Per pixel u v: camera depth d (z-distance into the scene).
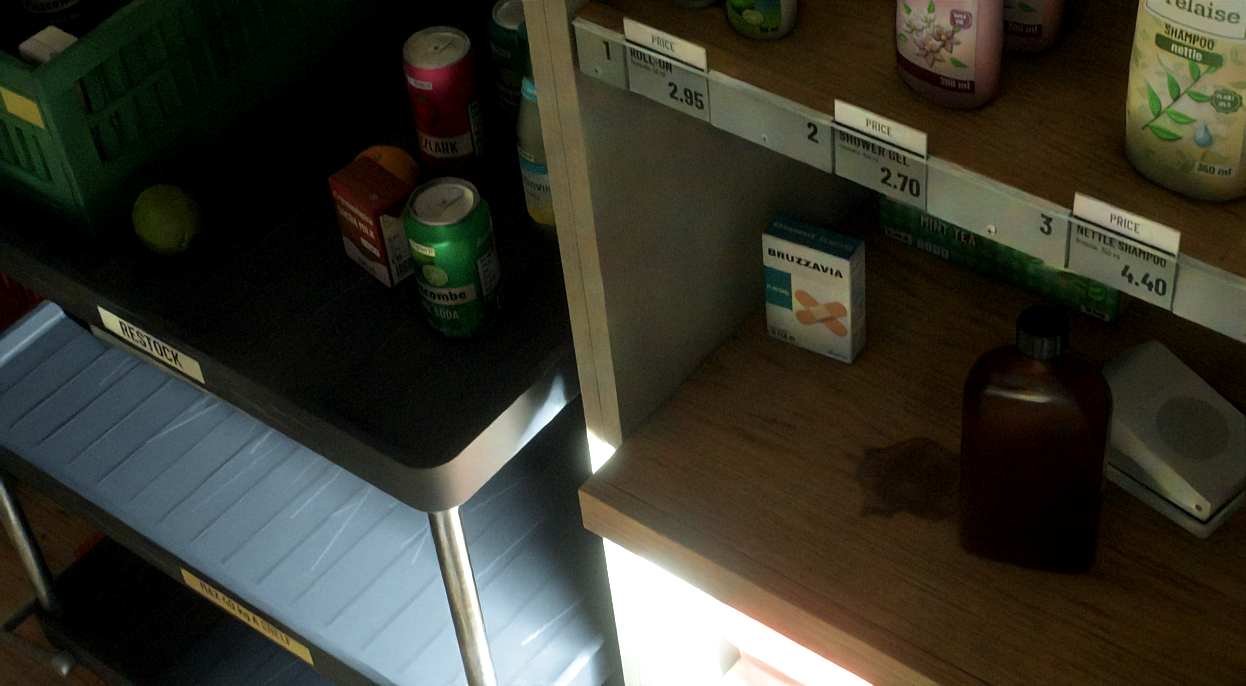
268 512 1.981
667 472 1.492
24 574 2.682
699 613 1.744
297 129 1.829
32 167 1.734
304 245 1.716
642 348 1.488
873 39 1.228
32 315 2.180
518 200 1.732
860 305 1.527
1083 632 1.357
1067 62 1.195
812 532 1.439
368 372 1.602
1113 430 1.417
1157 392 1.425
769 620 1.428
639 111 1.361
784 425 1.514
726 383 1.550
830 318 1.528
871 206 1.677
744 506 1.462
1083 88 1.176
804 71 1.212
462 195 1.557
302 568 1.927
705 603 1.745
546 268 1.668
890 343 1.564
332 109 1.845
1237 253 1.051
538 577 1.893
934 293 1.598
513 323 1.625
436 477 1.499
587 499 1.488
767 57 1.225
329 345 1.627
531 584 1.888
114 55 1.905
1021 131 1.154
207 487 2.012
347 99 1.854
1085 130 1.150
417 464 1.494
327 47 1.877
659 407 1.539
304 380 1.602
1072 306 1.569
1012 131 1.155
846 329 1.527
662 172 1.415
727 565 1.425
